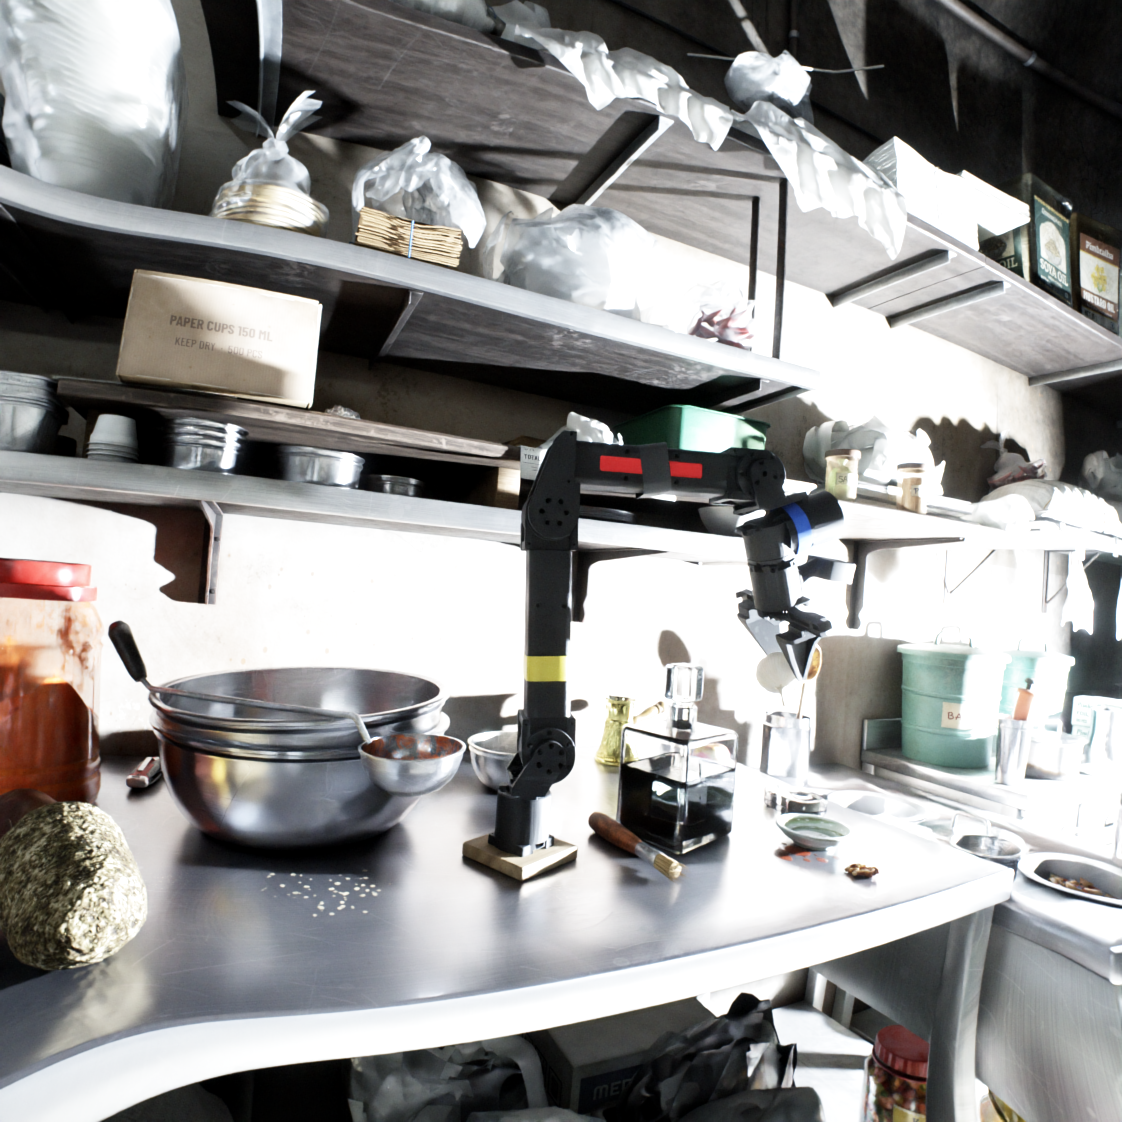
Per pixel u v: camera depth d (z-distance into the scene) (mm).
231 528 1056
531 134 1084
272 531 1082
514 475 959
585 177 1198
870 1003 989
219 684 887
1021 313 1530
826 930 643
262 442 908
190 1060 407
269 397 751
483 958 546
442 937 574
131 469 683
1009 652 1634
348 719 679
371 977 500
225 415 753
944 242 1278
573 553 1309
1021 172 1985
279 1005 444
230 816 668
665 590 1400
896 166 1228
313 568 1108
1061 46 2047
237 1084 993
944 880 753
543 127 1063
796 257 1421
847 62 1645
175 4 1003
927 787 1468
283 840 683
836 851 846
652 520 1385
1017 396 1924
